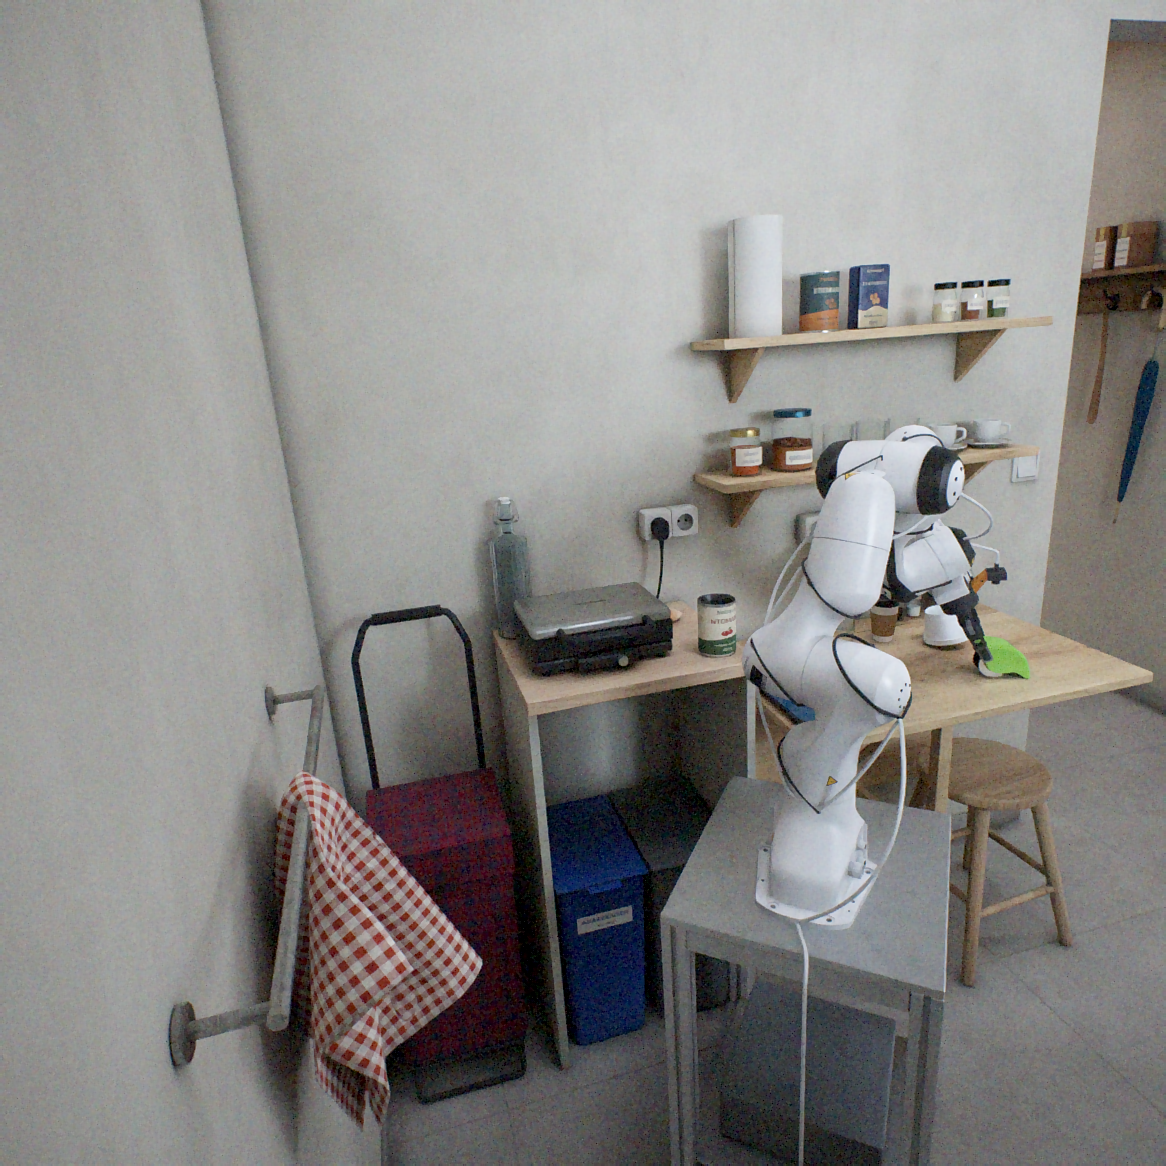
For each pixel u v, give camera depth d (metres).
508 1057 1.690
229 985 0.624
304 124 1.383
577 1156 1.474
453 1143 1.515
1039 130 1.768
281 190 1.401
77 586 0.441
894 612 1.814
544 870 1.499
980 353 1.795
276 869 0.784
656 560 1.803
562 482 1.691
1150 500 2.854
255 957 0.720
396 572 1.646
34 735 0.366
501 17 1.420
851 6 1.582
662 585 1.824
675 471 1.755
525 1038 1.733
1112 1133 1.448
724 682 1.615
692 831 1.711
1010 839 2.274
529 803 1.545
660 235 1.604
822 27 1.578
